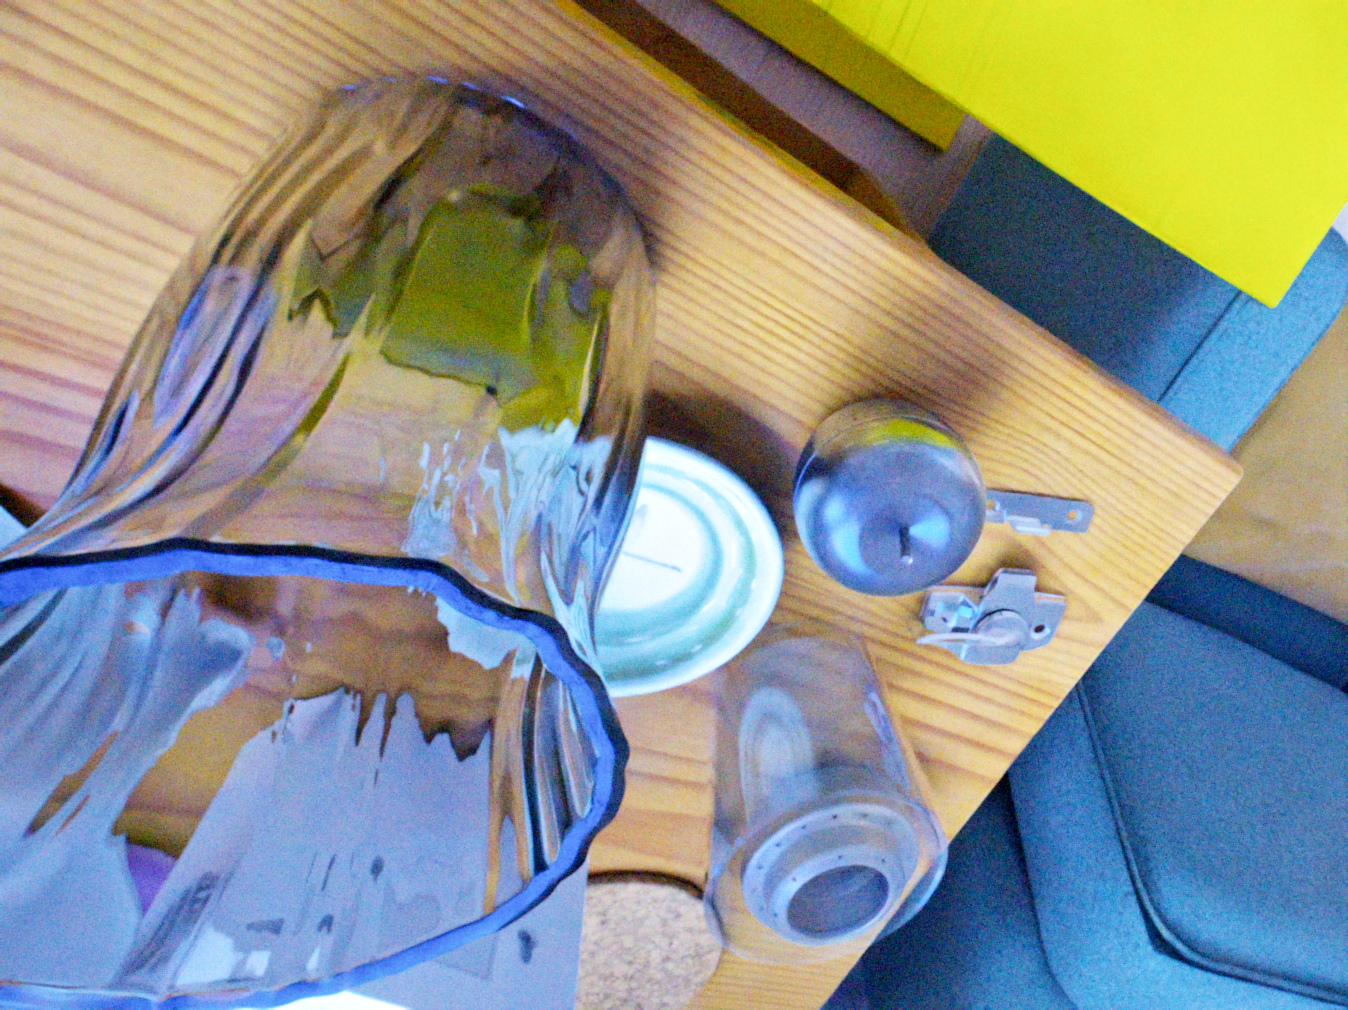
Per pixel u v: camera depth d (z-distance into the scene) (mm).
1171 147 391
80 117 252
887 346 332
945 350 339
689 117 282
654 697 376
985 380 350
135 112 254
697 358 315
